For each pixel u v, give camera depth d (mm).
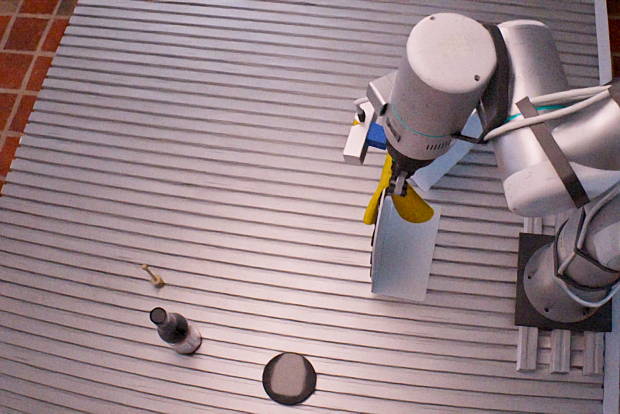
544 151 704
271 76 1549
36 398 1169
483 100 787
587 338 1201
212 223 1365
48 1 2622
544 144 706
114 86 1554
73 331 1253
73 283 1306
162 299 1290
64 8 2600
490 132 749
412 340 1237
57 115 1515
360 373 1205
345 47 1588
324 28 1632
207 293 1299
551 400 1179
